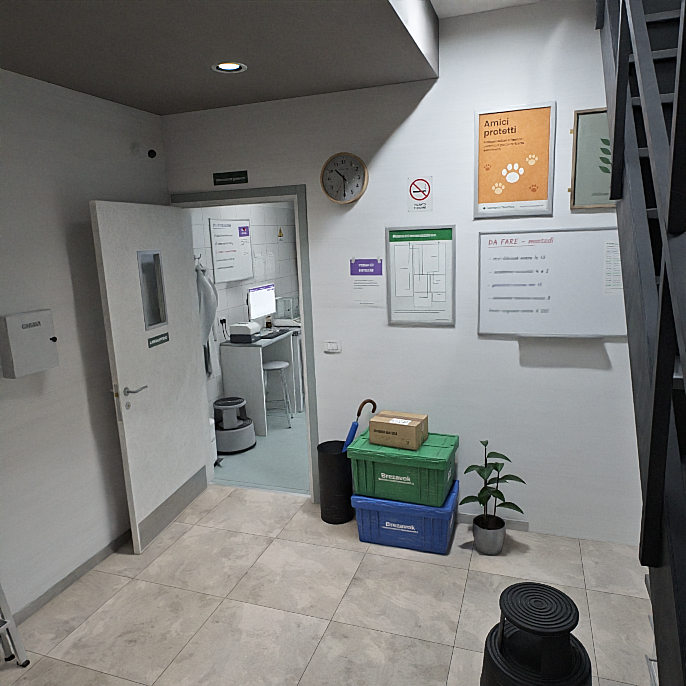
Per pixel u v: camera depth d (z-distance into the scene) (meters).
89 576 3.103
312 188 3.392
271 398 5.876
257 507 3.819
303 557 3.201
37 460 2.810
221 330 5.176
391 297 3.360
